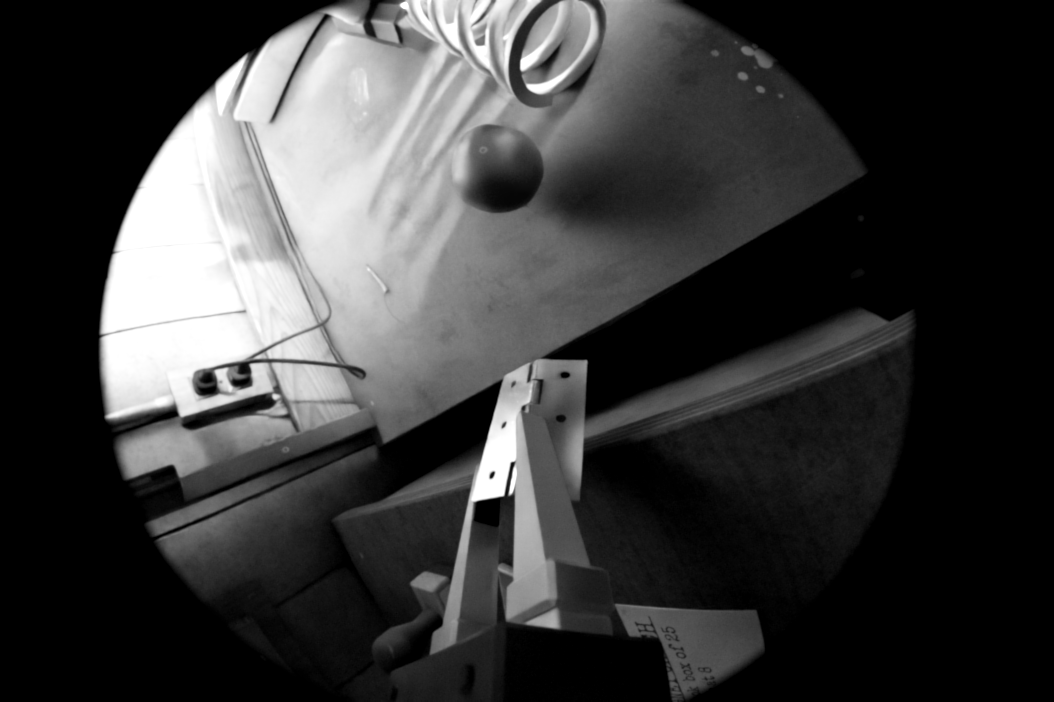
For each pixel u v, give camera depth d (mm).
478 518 148
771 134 171
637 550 169
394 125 333
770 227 184
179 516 336
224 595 321
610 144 224
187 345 422
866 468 105
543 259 274
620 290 245
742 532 137
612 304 250
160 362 390
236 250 472
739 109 176
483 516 150
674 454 148
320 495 457
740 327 386
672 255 220
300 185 464
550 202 259
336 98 378
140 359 373
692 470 145
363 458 521
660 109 201
